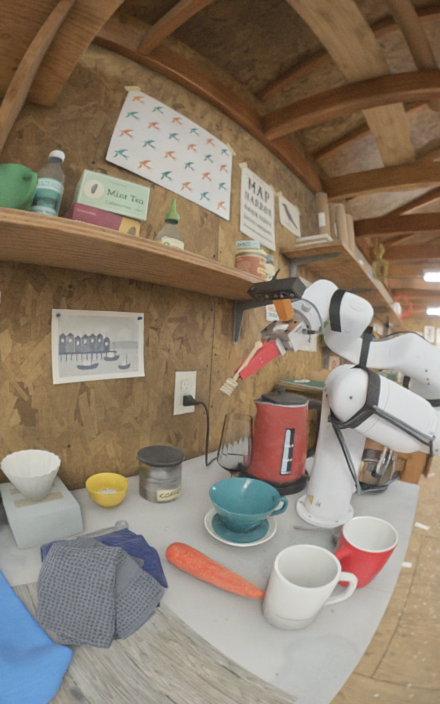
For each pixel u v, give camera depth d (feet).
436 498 4.845
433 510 4.377
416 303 11.233
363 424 1.112
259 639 0.598
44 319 1.487
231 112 2.324
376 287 4.136
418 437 0.973
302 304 1.518
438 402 1.399
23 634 0.444
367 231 5.129
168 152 1.945
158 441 2.154
